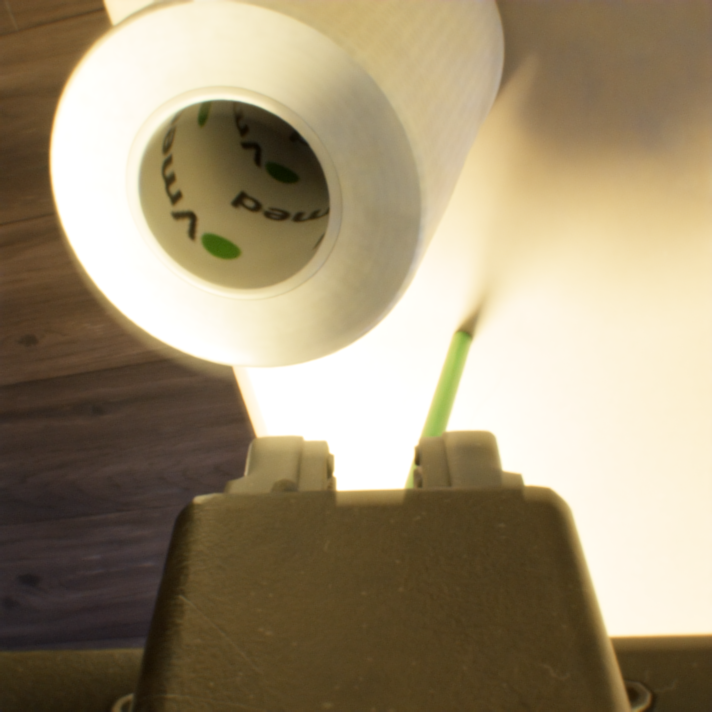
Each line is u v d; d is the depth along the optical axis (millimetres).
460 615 81
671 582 234
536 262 209
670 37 187
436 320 219
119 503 1382
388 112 124
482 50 168
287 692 75
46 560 1448
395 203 129
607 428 222
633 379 216
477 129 169
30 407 1344
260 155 169
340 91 124
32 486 1398
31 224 1233
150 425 1320
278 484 99
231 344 142
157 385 1293
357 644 78
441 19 152
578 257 207
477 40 166
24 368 1321
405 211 129
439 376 206
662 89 191
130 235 138
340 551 88
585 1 187
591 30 189
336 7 128
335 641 79
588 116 196
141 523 1389
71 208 138
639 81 191
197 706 74
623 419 220
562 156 200
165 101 129
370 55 124
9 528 1437
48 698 107
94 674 109
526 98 196
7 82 1164
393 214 130
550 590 83
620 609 240
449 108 142
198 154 152
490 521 91
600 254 206
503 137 200
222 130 161
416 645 78
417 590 83
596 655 77
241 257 145
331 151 128
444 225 210
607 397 219
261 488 149
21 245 1248
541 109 197
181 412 1303
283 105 126
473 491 95
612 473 226
